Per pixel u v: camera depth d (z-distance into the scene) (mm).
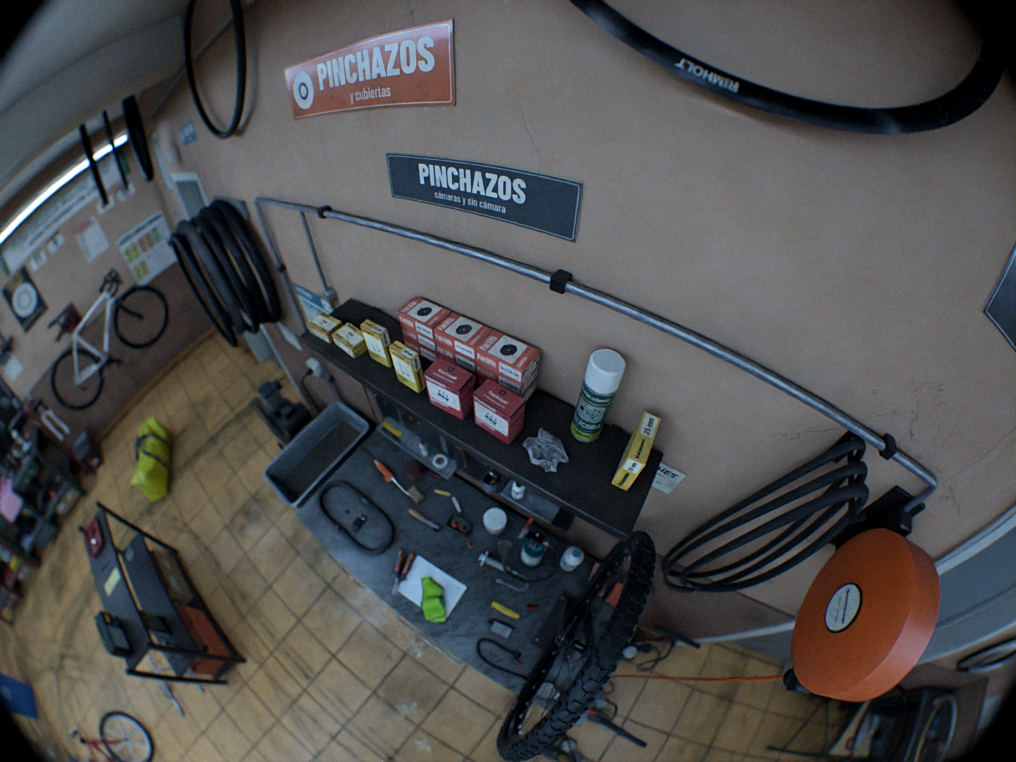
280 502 2281
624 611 555
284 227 1042
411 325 808
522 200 521
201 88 752
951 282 177
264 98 646
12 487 919
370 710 1415
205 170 1180
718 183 342
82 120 436
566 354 700
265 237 1195
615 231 474
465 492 1492
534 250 580
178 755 743
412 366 731
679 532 876
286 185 866
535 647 1071
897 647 185
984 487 192
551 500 658
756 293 399
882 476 384
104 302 2101
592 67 324
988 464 181
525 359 703
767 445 533
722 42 218
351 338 870
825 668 295
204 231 1058
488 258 611
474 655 1049
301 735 1211
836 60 146
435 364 721
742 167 310
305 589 1884
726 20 195
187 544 1927
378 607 1866
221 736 1021
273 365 3211
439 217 645
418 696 1511
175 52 591
